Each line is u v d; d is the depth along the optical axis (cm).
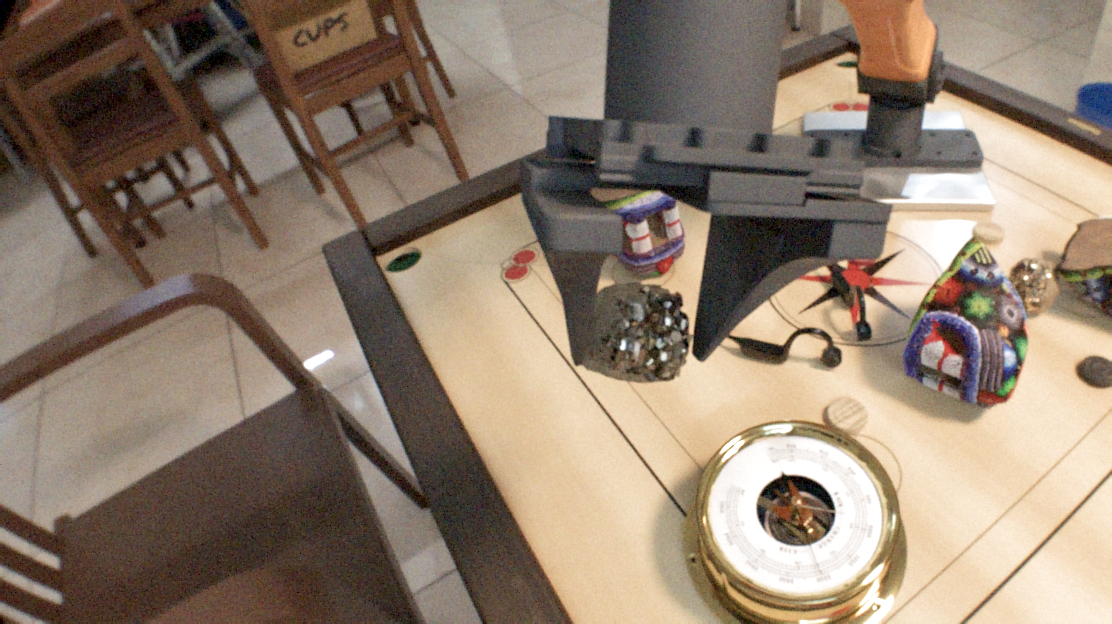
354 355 155.2
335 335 161.1
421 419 50.9
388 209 200.6
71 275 198.8
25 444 144.3
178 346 165.0
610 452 49.2
